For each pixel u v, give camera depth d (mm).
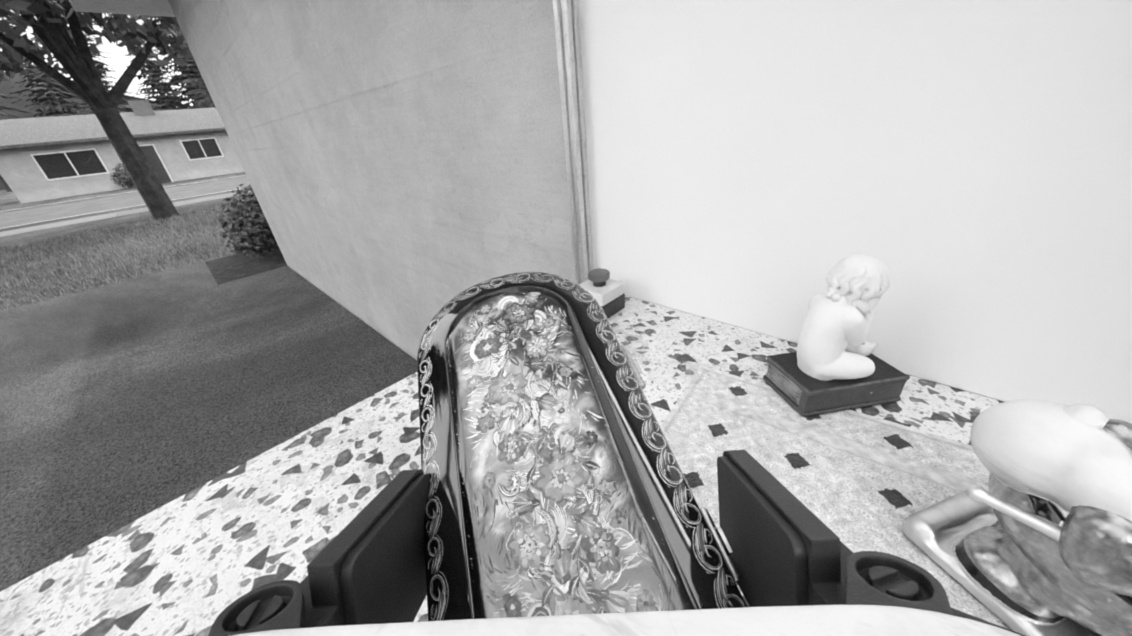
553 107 815
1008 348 410
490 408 114
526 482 99
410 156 1330
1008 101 343
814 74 431
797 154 474
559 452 103
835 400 427
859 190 446
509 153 970
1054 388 397
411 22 1031
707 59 500
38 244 7015
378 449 452
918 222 421
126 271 4679
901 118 397
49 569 348
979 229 390
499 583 85
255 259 4676
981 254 396
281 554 345
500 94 908
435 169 1250
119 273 4661
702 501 352
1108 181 323
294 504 392
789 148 477
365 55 1268
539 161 909
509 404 114
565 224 934
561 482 98
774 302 568
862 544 306
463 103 1016
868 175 434
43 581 338
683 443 415
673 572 84
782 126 473
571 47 602
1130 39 289
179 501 407
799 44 429
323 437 478
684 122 553
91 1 2995
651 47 542
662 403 480
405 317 2085
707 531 91
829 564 64
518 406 113
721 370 529
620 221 705
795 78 444
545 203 953
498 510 95
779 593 72
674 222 630
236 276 4113
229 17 2141
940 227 410
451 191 1236
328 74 1527
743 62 474
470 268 1354
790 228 513
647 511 92
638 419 109
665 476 99
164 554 353
